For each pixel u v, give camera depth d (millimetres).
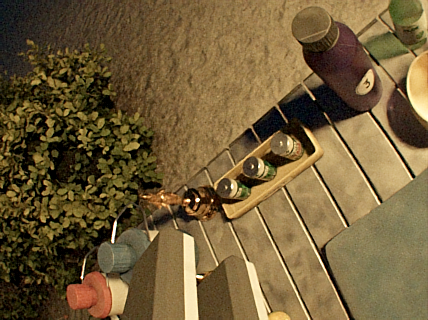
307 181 519
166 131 1859
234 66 1609
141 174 1630
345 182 477
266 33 1510
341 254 436
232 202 603
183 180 1714
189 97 1781
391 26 448
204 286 91
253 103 1501
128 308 74
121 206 1664
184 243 81
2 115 1223
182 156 1745
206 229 638
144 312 62
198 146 1682
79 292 589
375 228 412
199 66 1770
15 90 1806
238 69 1589
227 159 632
